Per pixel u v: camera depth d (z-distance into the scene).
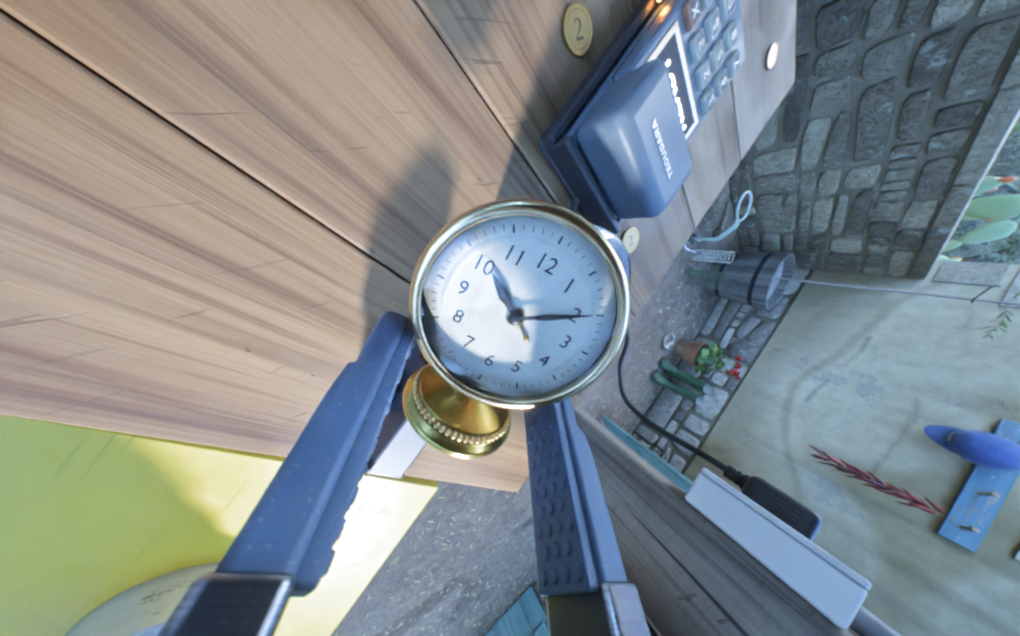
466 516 1.656
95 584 0.218
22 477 0.181
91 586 0.217
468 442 0.075
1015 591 1.162
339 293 0.142
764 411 1.997
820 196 1.757
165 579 0.238
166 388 0.119
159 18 0.090
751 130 0.304
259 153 0.111
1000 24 0.952
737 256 2.199
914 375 1.628
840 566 0.146
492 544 1.909
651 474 0.226
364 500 0.327
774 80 0.297
